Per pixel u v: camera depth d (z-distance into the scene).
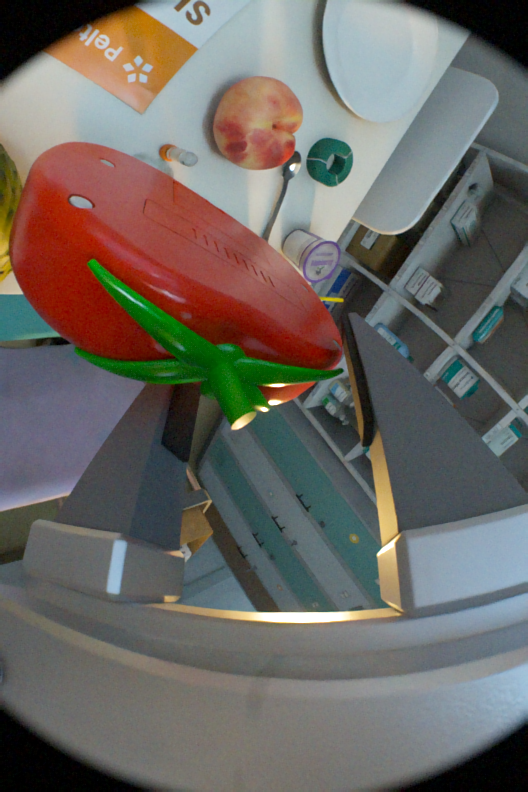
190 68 0.158
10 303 0.427
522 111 0.458
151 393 0.067
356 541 1.313
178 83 0.166
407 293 1.266
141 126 0.184
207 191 0.275
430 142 0.330
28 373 0.459
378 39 0.180
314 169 0.298
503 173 0.874
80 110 0.143
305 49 0.178
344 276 1.443
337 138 0.289
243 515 1.988
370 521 1.291
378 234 1.208
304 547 1.579
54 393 0.465
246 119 0.177
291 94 0.171
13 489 0.327
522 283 0.822
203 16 0.119
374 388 0.053
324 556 1.472
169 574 0.051
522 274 0.815
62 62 0.102
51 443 0.410
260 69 0.184
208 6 0.112
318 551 1.502
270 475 1.729
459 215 0.947
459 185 0.856
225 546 2.674
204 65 0.161
